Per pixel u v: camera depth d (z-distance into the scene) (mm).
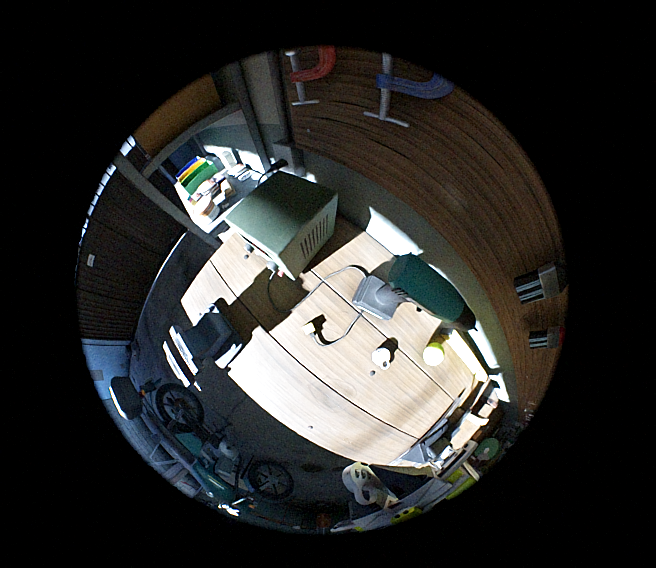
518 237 65
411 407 316
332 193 247
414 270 151
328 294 384
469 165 72
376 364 349
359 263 399
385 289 262
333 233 416
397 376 340
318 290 387
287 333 367
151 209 752
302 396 334
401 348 355
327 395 334
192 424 652
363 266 397
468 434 239
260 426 1040
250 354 355
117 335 692
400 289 165
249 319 373
